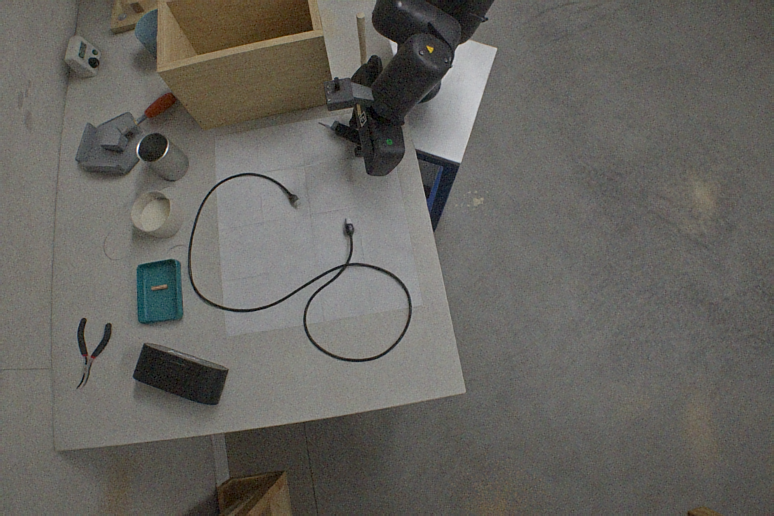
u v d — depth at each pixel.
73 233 0.757
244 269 0.736
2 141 0.654
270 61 0.671
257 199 0.771
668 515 1.286
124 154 0.794
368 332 0.707
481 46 1.017
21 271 0.662
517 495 1.318
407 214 0.762
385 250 0.744
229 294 0.724
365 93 0.636
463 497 1.320
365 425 1.386
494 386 1.416
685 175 1.624
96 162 0.790
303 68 0.706
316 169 0.786
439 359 0.694
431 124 0.957
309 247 0.746
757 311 1.470
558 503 1.308
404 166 0.787
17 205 0.674
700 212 1.580
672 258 1.531
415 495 1.323
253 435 1.377
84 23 0.899
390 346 0.700
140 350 0.699
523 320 1.476
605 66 1.766
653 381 1.410
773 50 1.809
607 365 1.429
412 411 1.397
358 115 0.731
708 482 1.311
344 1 0.898
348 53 0.858
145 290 0.724
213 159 0.795
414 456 1.357
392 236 0.750
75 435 0.658
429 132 0.951
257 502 1.035
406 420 1.389
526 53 1.782
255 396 0.679
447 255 1.541
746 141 1.669
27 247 0.685
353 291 0.725
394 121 0.645
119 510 0.782
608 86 1.738
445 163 0.955
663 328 1.460
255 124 0.815
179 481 1.044
